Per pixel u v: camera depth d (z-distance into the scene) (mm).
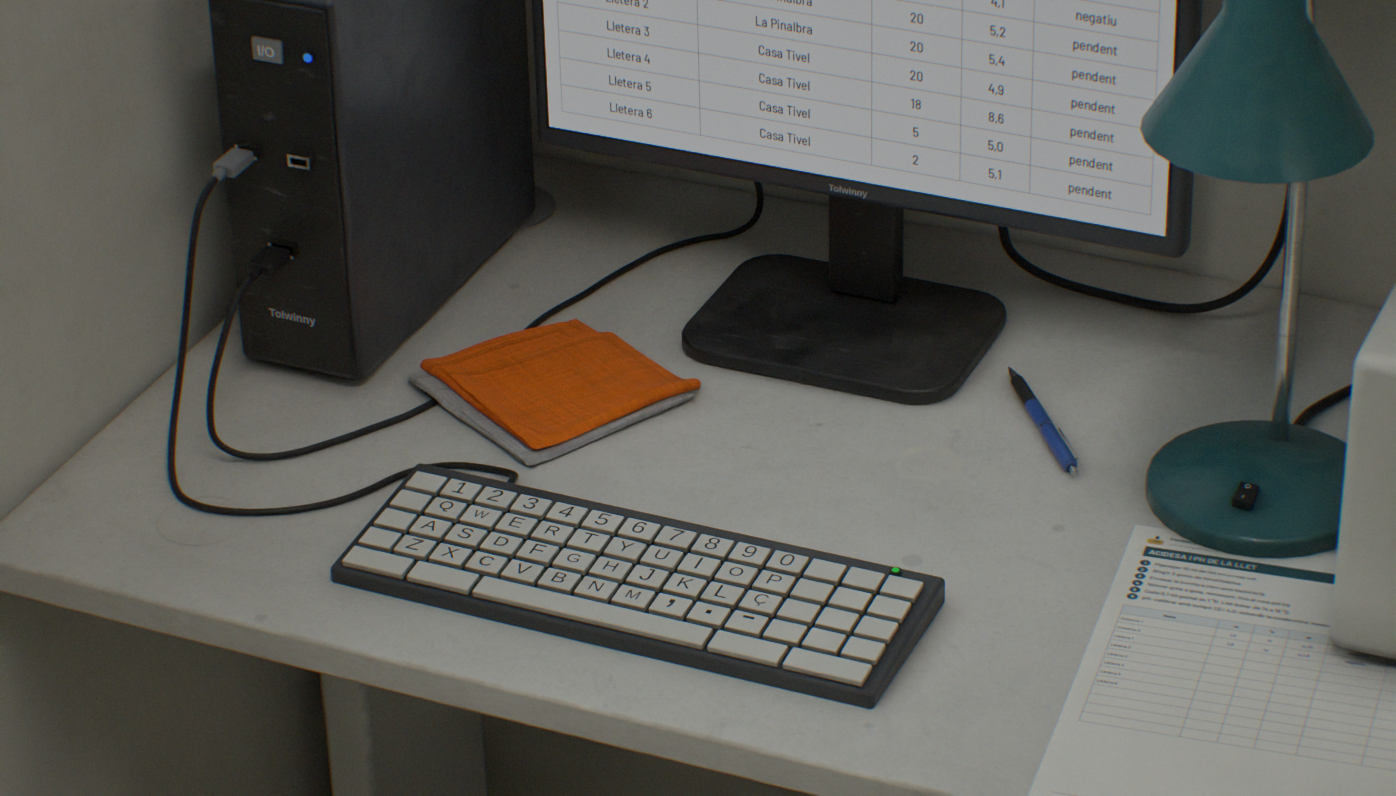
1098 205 2258
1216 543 2136
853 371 2316
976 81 2250
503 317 2416
